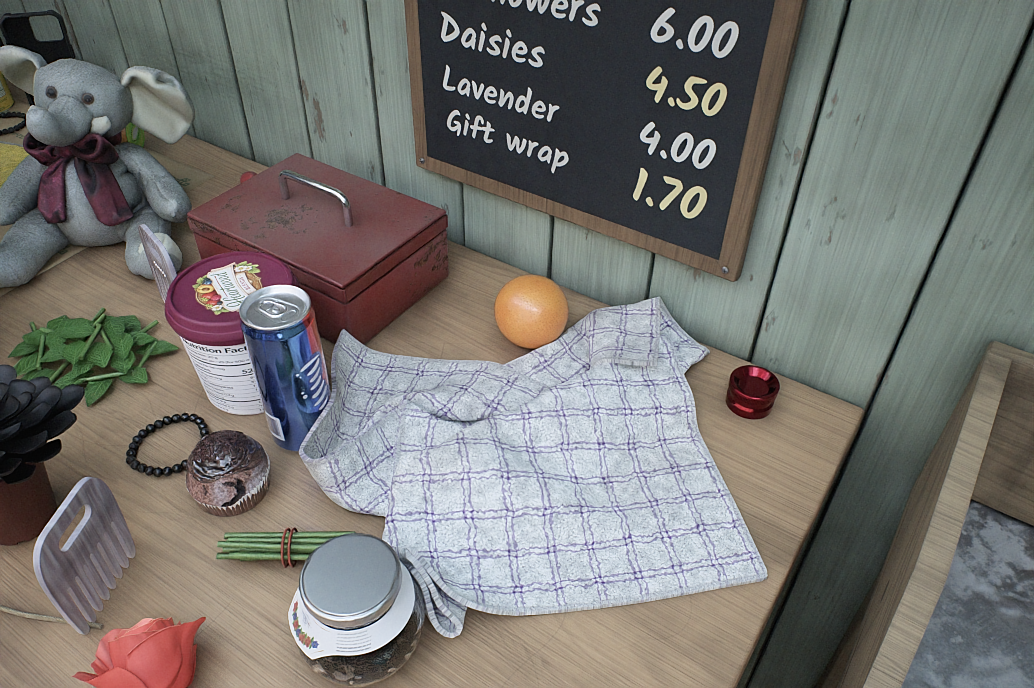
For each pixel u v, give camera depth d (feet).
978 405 1.935
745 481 2.252
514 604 1.933
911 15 1.827
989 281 2.060
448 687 1.800
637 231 2.543
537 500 2.095
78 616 1.832
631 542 2.078
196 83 3.521
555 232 2.820
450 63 2.590
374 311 2.629
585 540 2.076
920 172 2.008
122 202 2.926
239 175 3.473
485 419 2.241
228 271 2.344
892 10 1.843
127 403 2.445
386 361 2.578
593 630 1.909
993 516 2.332
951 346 2.218
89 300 2.816
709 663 1.850
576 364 2.564
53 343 2.544
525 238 2.914
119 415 2.407
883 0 1.842
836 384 2.503
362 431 2.352
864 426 2.536
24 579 1.987
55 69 2.777
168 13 3.359
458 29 2.497
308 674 1.818
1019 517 2.308
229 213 2.729
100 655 1.760
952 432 2.051
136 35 3.583
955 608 2.108
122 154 2.951
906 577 1.657
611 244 2.707
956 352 2.219
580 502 2.125
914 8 1.816
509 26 2.386
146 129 3.009
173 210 2.920
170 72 3.593
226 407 2.397
